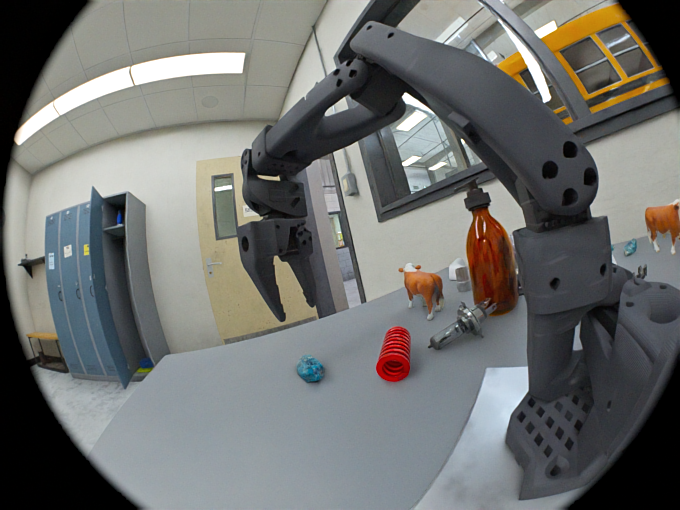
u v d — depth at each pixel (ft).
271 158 0.507
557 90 0.936
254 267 0.524
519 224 1.404
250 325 5.608
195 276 5.788
